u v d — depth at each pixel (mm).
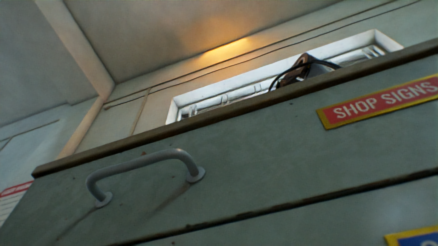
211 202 256
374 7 2001
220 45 2561
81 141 2050
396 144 232
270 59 1974
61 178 388
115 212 293
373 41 1821
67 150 1904
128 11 2398
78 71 2335
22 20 2105
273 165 264
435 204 184
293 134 287
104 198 310
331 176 231
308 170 244
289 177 246
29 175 1744
